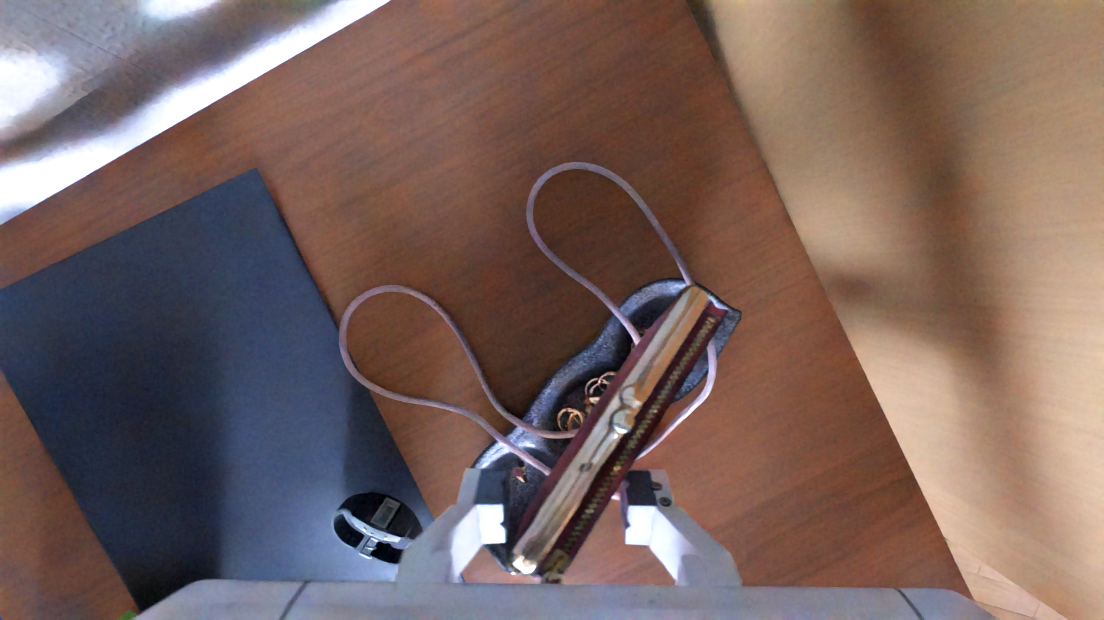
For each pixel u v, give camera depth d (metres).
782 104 0.594
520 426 0.334
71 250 0.362
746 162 0.358
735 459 0.380
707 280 0.366
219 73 0.423
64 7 0.303
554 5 0.347
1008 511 0.472
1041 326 0.371
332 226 0.361
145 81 0.390
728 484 0.382
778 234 0.363
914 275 0.481
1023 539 0.466
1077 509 0.397
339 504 0.381
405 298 0.367
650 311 0.358
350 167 0.357
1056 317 0.357
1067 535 0.416
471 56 0.350
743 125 0.356
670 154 0.357
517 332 0.370
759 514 0.384
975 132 0.367
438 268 0.365
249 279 0.364
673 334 0.151
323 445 0.376
